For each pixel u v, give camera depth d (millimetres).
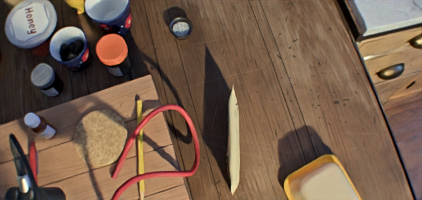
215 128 607
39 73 576
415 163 1453
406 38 767
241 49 650
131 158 515
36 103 617
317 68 641
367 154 594
